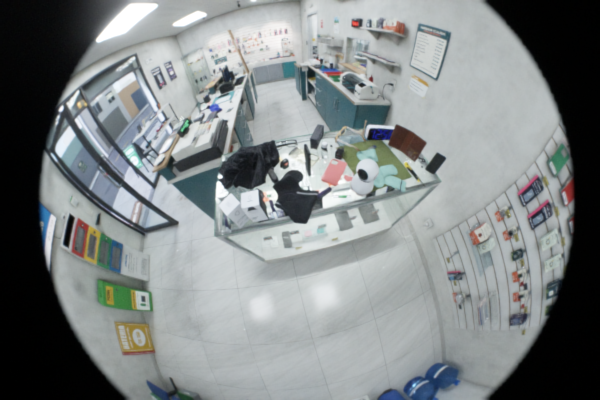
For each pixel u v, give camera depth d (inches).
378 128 29.36
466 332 19.61
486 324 12.60
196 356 31.57
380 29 26.06
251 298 48.27
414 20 15.92
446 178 35.07
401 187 25.51
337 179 26.26
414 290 45.94
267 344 39.20
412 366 27.64
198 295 47.14
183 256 55.36
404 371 27.18
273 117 103.85
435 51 18.52
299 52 132.35
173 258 54.47
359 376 30.00
